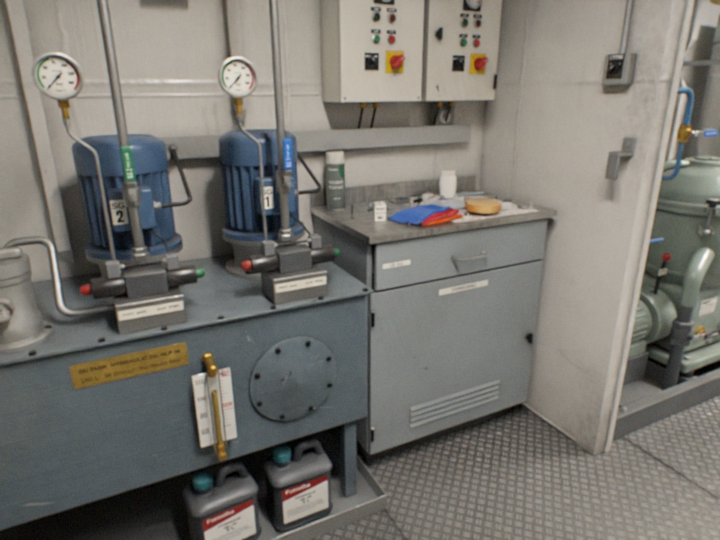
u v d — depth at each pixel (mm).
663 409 2030
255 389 1355
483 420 2041
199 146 1581
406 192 2009
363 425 1745
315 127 1782
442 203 1894
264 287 1404
